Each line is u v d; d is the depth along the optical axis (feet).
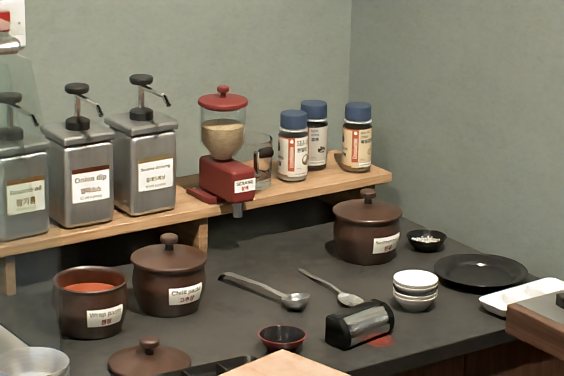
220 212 9.695
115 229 9.304
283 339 8.512
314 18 10.598
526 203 9.626
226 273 9.312
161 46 9.992
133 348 8.274
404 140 10.498
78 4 9.591
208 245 9.923
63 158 9.071
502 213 9.817
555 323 8.258
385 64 10.539
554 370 9.174
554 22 9.195
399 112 10.496
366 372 8.286
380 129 10.691
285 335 8.517
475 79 9.831
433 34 10.092
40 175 8.985
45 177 9.010
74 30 9.621
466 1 9.788
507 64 9.574
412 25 10.249
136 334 8.589
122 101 9.937
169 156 9.434
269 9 10.377
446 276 9.348
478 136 9.890
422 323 8.819
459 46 9.906
